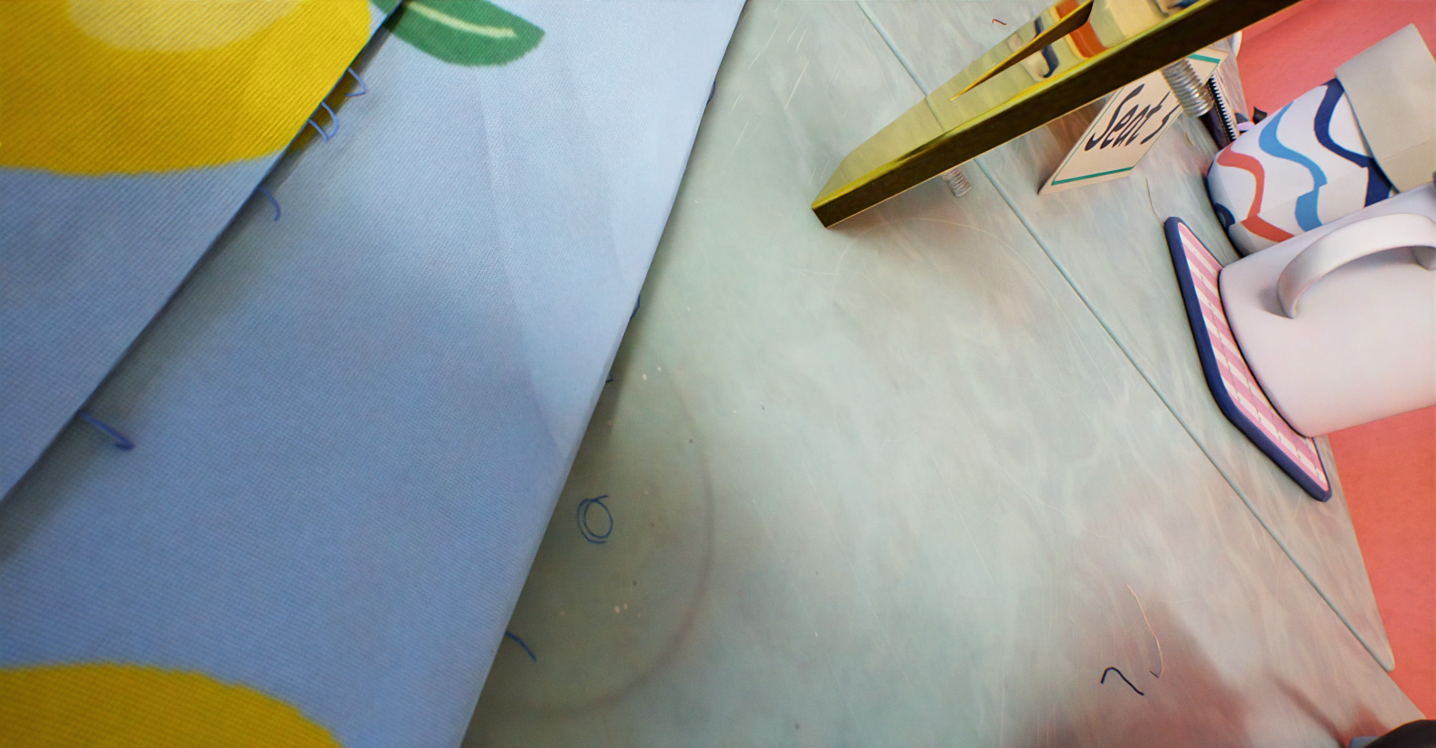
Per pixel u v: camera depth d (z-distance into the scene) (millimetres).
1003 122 164
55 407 80
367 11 116
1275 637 307
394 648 92
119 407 84
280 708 83
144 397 86
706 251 171
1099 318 315
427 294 110
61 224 85
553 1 148
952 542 192
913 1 301
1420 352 370
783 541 155
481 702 107
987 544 202
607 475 133
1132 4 160
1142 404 308
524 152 130
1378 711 347
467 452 106
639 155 148
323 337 99
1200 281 405
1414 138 436
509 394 113
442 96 122
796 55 228
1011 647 193
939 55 300
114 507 81
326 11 112
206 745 79
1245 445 372
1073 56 157
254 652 83
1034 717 188
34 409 79
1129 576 247
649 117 155
